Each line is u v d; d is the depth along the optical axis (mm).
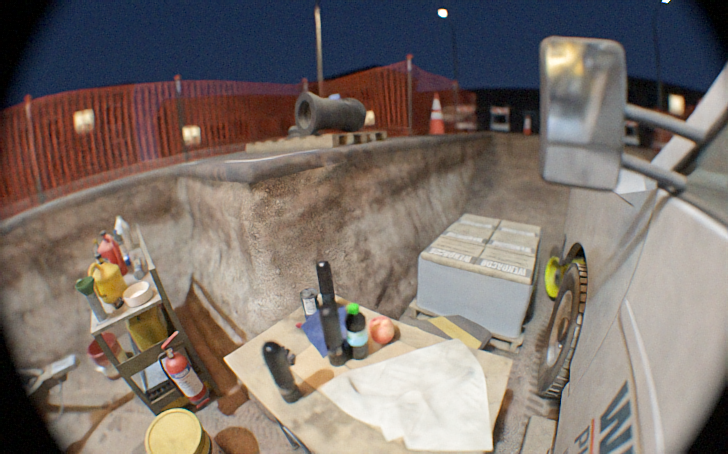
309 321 835
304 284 1530
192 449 607
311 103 1954
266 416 1127
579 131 382
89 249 1570
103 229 1704
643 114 291
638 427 192
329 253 1752
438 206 3261
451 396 558
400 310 2020
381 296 1950
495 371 612
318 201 1664
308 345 771
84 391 841
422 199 2909
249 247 1383
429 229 2901
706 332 132
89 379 957
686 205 244
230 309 1523
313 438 460
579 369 616
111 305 815
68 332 1156
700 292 168
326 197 1731
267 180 1352
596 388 428
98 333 642
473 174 4898
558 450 465
